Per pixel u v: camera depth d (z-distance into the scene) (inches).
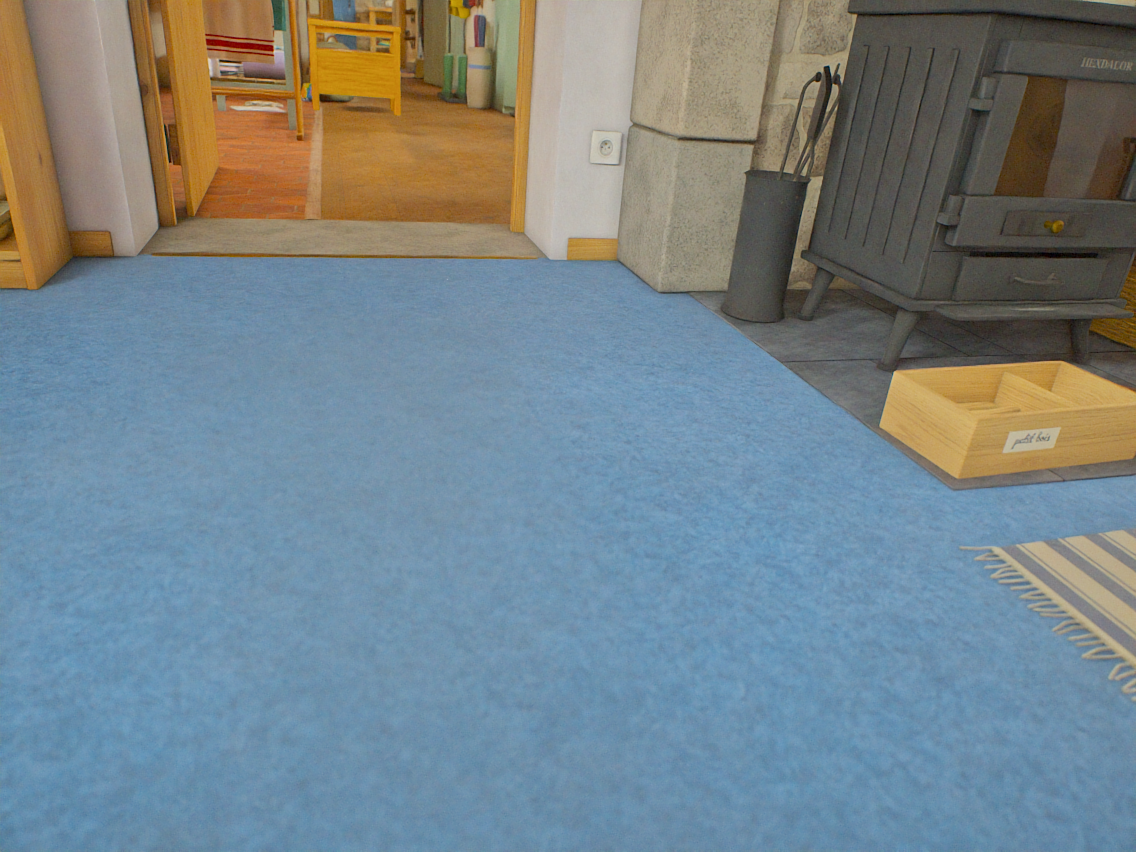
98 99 68.89
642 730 27.48
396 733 26.56
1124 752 28.25
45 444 42.05
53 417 44.84
